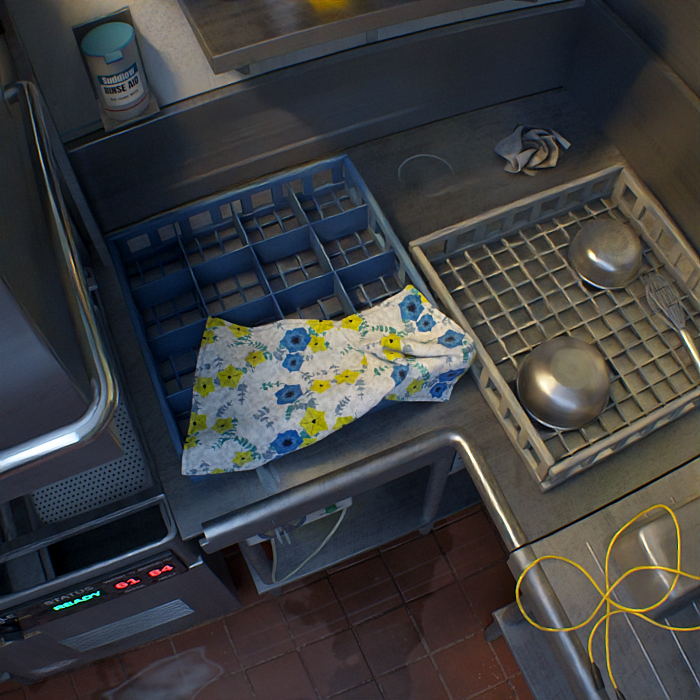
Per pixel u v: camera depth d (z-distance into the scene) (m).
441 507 1.973
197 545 1.456
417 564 2.086
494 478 1.287
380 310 1.353
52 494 1.352
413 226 1.548
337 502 1.340
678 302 1.455
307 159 1.631
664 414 1.244
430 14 1.058
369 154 1.642
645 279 1.428
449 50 1.512
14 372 0.662
